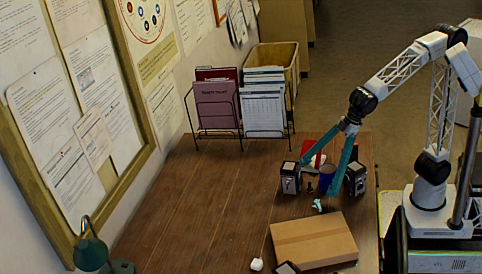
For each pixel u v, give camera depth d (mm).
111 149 1726
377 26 5944
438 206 2059
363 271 1421
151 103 2127
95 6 1596
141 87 2022
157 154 2198
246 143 2268
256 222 1728
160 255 1640
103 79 1669
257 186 1934
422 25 5757
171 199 1945
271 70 2103
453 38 1583
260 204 1822
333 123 3779
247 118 2136
